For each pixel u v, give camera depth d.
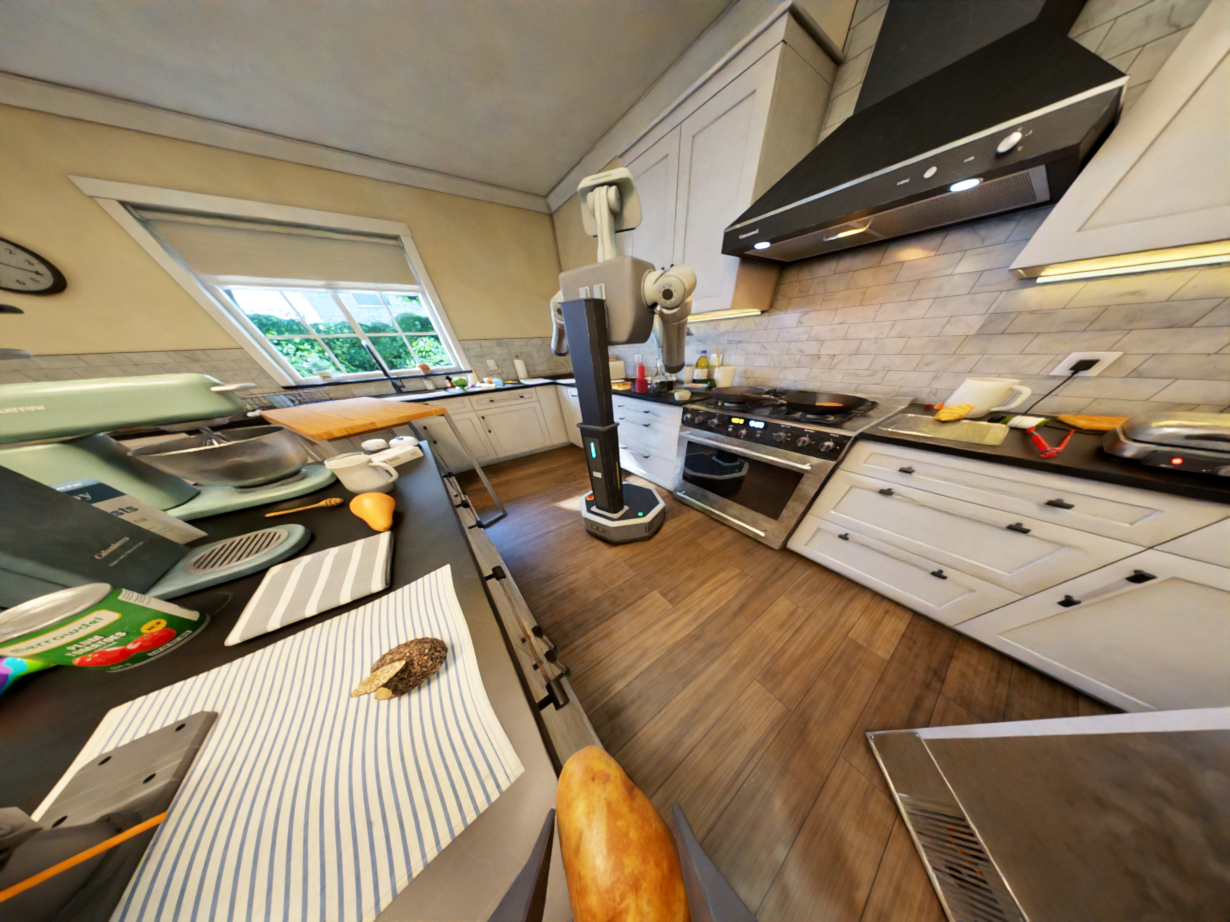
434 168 1.697
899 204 0.676
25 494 0.307
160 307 1.494
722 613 1.097
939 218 0.787
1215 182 0.473
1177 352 0.697
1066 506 0.593
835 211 0.734
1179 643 0.595
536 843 0.120
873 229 0.846
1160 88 0.468
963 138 0.553
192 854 0.174
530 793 0.191
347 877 0.163
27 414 0.402
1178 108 0.465
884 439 0.796
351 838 0.176
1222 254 0.605
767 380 1.529
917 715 0.779
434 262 1.990
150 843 0.179
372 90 1.178
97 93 1.125
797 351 1.347
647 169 1.179
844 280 1.097
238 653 0.293
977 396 0.858
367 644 0.295
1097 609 0.661
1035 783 0.412
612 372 2.206
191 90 1.135
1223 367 0.666
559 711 0.488
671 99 1.235
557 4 0.917
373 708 0.241
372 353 1.883
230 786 0.201
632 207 0.741
